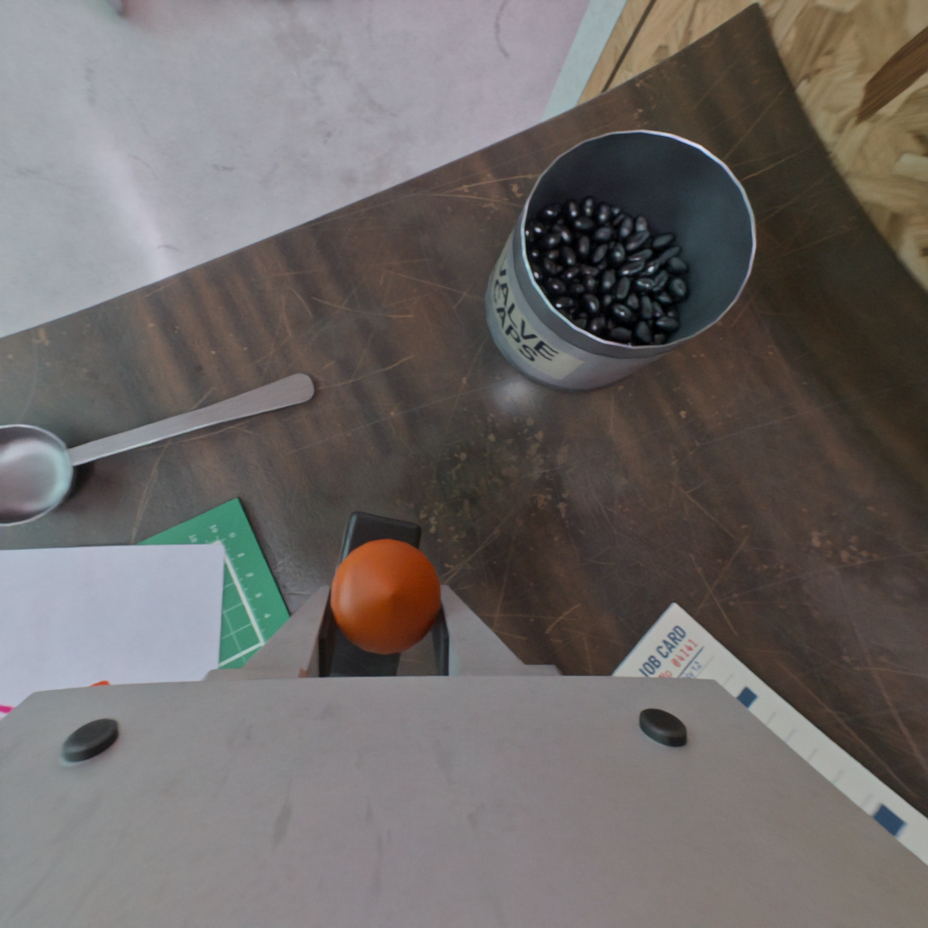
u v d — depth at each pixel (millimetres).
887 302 281
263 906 57
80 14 1256
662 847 65
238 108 1250
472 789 70
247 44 1273
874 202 290
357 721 83
